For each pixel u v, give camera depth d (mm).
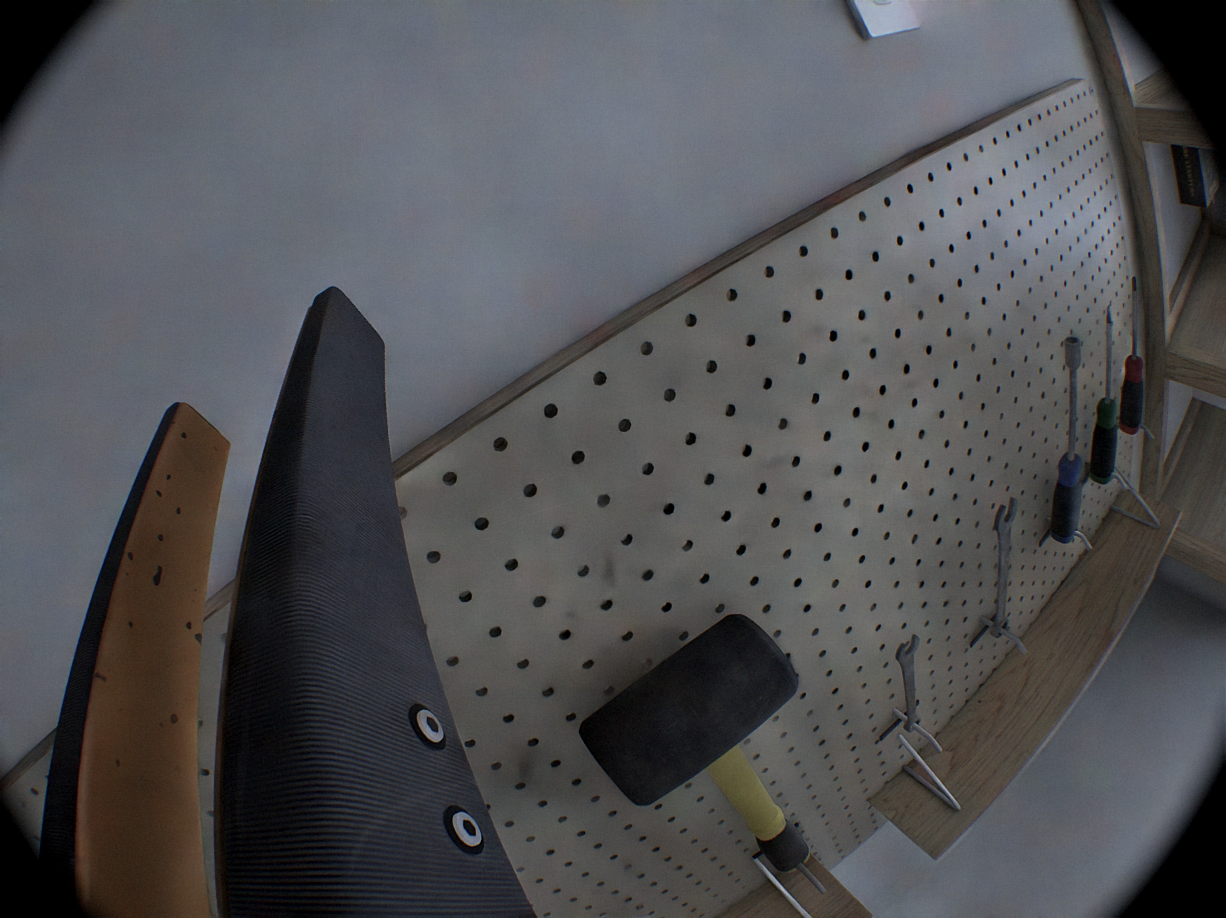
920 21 312
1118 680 953
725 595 339
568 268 275
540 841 346
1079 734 926
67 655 216
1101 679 986
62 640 213
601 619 309
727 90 277
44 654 209
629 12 244
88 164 167
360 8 197
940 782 471
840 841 541
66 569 209
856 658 419
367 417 60
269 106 197
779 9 272
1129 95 420
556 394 264
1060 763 905
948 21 323
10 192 149
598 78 251
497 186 250
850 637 406
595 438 278
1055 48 388
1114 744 849
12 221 154
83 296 185
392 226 238
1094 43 413
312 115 207
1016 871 778
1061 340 440
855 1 282
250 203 209
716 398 298
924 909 826
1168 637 930
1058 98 366
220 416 229
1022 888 739
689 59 264
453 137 235
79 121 156
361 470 53
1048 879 719
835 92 303
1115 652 1009
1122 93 428
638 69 256
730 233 303
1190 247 701
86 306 187
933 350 358
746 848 459
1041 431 459
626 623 316
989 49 348
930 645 468
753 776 335
